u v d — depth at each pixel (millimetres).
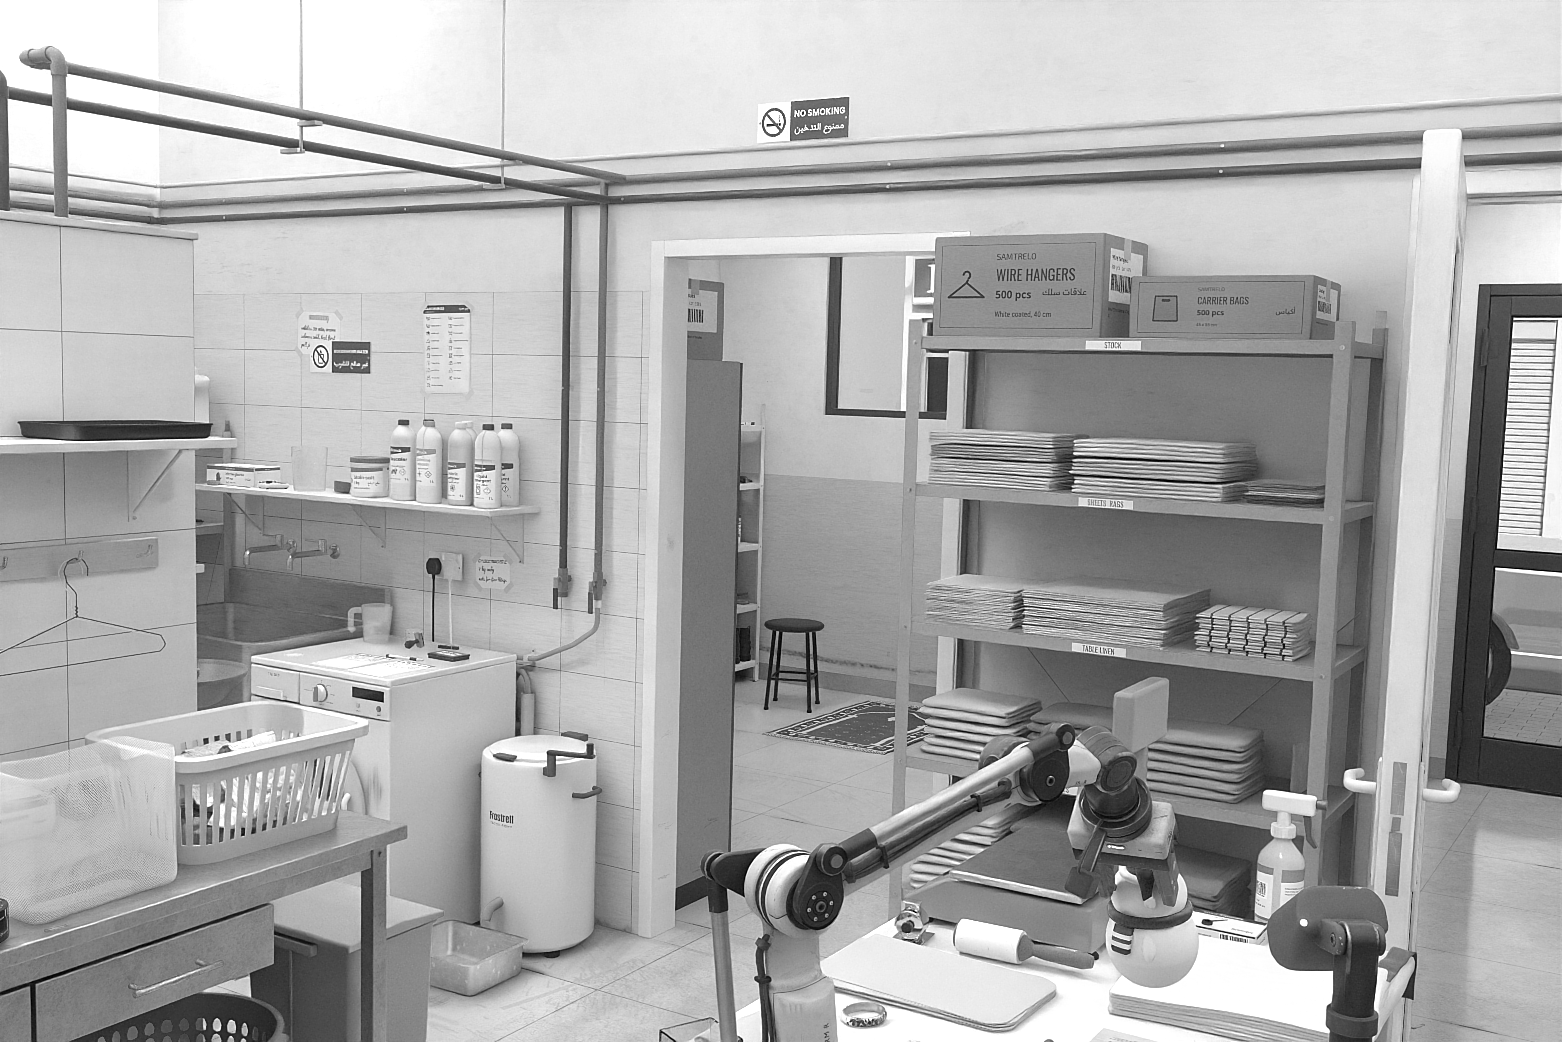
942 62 4148
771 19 4416
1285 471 3749
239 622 5683
